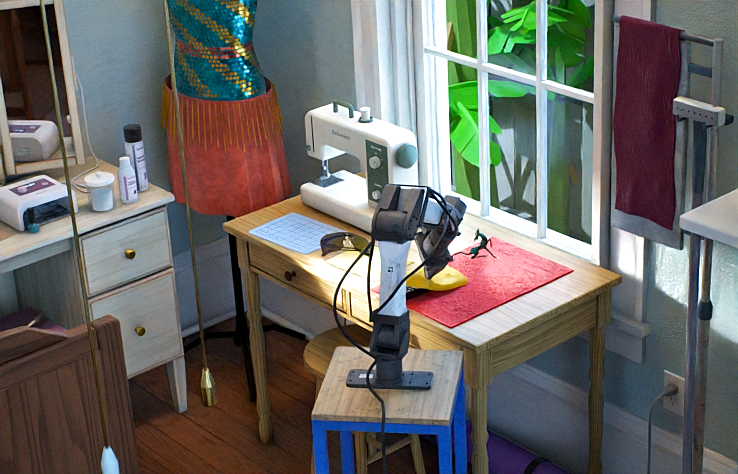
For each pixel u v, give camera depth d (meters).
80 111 4.792
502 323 3.717
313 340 4.268
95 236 4.382
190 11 4.446
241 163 4.564
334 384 3.529
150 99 4.955
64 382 2.127
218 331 5.324
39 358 2.085
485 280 3.926
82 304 4.447
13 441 2.099
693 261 3.494
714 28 3.516
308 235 4.237
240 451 4.612
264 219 4.357
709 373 3.876
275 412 4.809
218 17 4.424
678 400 3.985
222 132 4.545
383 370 3.486
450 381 3.517
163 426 4.764
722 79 3.545
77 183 4.607
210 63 4.513
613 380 4.163
